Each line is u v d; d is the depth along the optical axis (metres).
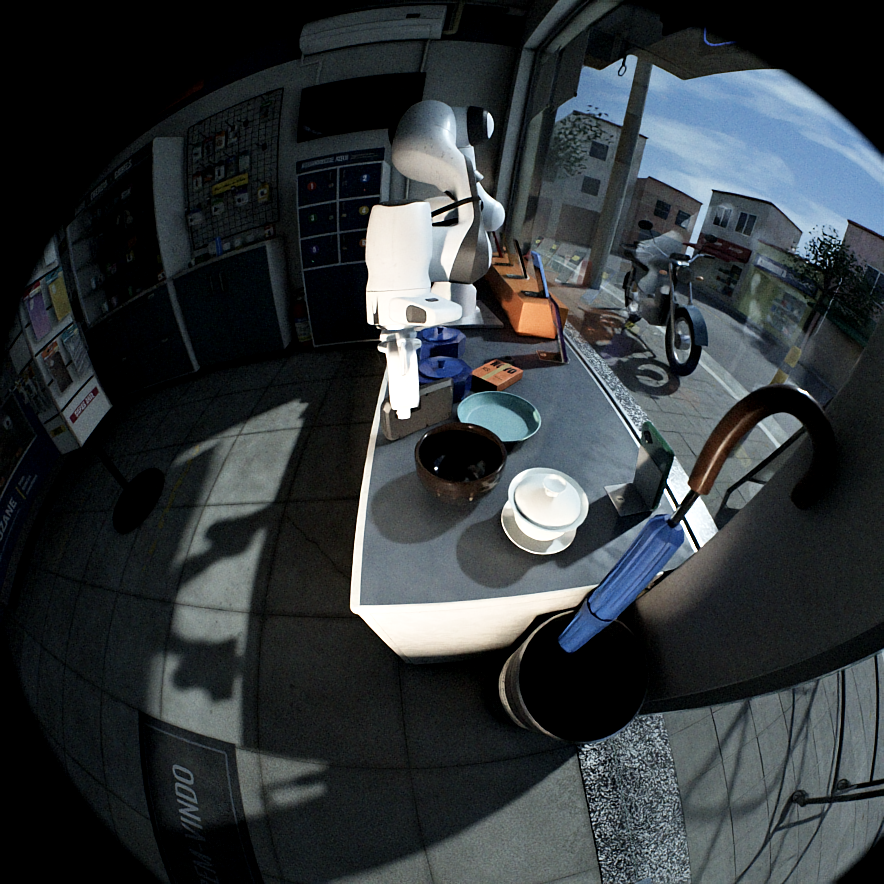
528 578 0.378
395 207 0.244
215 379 1.518
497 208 0.591
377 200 1.067
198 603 0.703
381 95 0.573
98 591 0.528
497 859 0.415
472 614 0.386
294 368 1.622
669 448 0.356
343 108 0.581
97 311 0.656
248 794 0.384
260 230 1.104
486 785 0.568
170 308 0.997
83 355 0.321
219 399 1.378
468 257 0.355
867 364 0.105
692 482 0.237
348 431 1.300
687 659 0.335
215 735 0.464
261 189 0.849
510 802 0.539
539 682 0.763
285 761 0.498
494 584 0.368
